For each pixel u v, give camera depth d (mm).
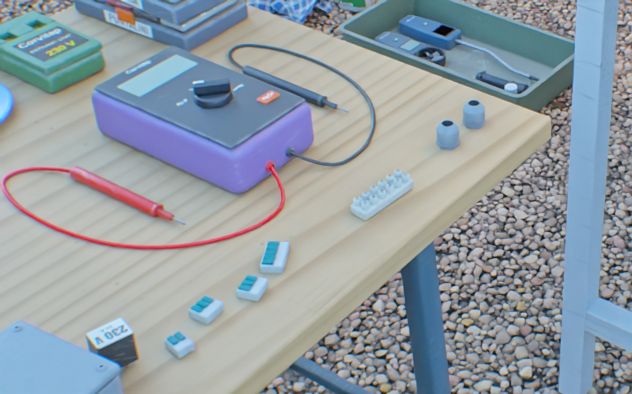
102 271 1045
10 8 3118
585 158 1732
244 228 1093
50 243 1075
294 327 989
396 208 1118
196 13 1336
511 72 2891
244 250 1068
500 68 2906
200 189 1140
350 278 1038
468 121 1222
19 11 3124
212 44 1358
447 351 2134
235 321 995
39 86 1272
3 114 1216
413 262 1211
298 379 2092
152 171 1162
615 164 2595
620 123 2729
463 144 1204
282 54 1343
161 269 1047
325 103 1249
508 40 2948
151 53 1340
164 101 1161
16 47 1278
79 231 1088
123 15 1361
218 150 1109
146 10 1337
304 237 1083
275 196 1132
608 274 2321
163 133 1142
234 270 1046
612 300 2252
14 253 1064
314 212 1112
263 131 1130
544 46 2890
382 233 1088
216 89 1156
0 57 1291
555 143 2661
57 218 1103
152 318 998
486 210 2471
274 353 966
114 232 1087
